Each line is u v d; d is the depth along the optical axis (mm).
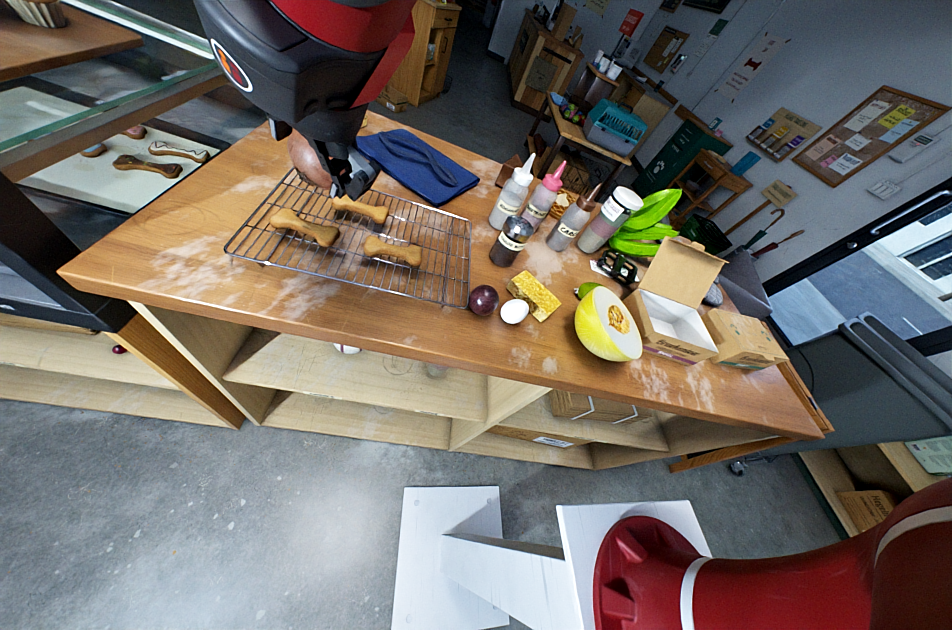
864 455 1884
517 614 519
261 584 814
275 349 722
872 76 2320
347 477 1026
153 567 768
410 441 1068
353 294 443
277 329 400
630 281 712
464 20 7665
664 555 328
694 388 593
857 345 1203
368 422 1057
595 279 708
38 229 318
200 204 443
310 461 1016
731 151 3300
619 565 339
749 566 259
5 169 291
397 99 2809
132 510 812
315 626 804
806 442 1366
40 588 693
